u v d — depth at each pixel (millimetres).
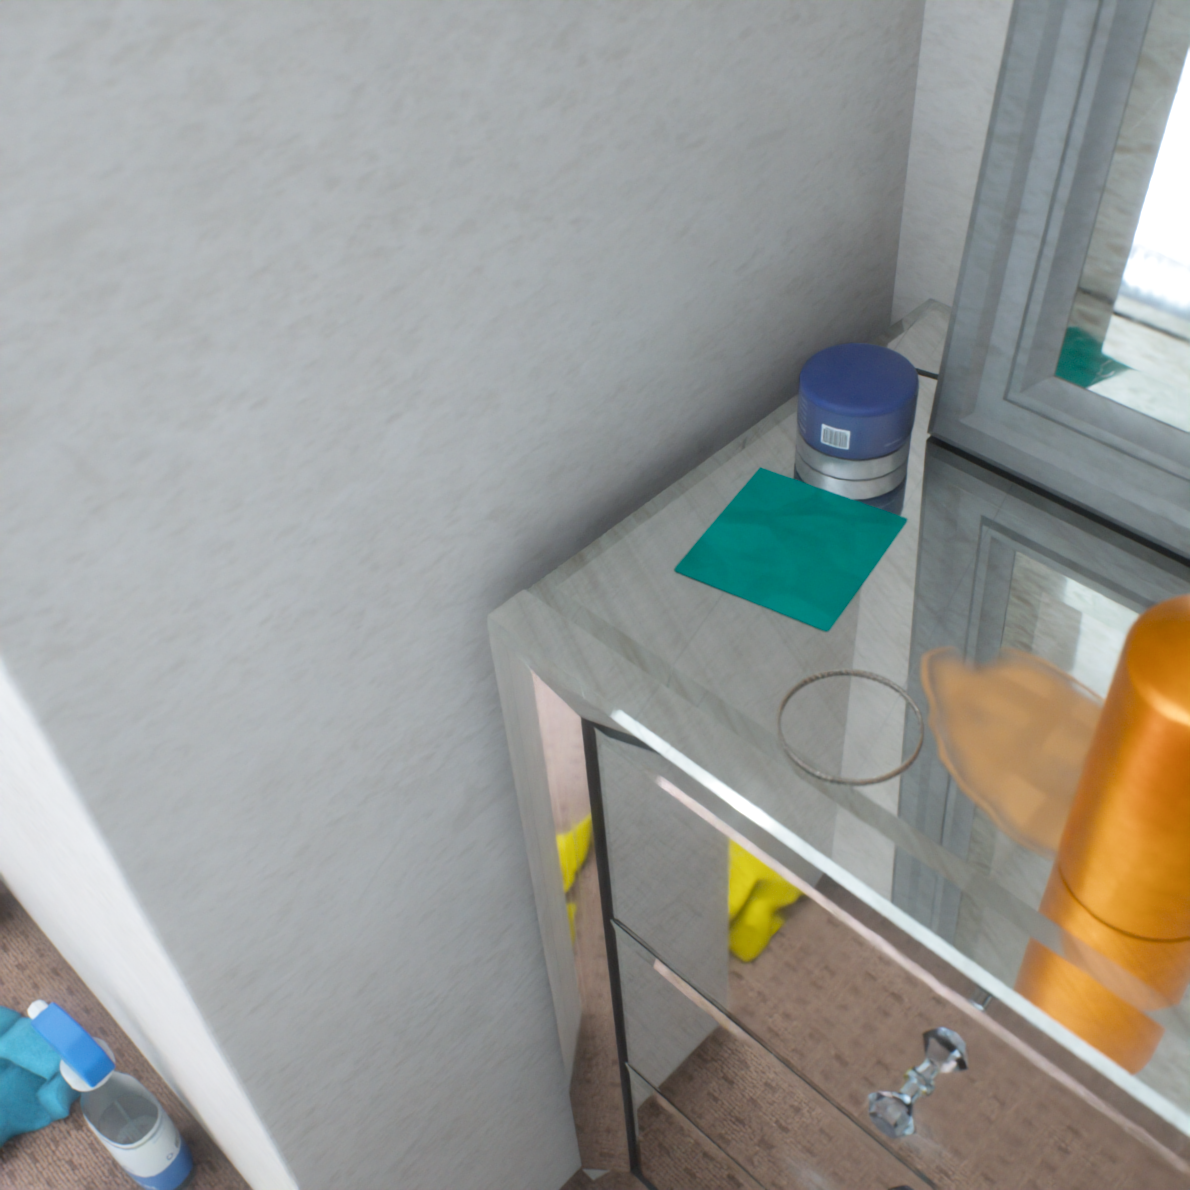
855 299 886
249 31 481
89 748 588
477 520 709
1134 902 529
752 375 838
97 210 472
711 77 675
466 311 629
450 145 574
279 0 484
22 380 482
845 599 688
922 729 624
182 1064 1047
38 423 495
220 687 629
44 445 501
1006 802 594
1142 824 499
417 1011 916
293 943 771
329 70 513
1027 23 615
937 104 813
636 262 702
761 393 856
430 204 581
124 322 501
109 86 454
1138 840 506
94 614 556
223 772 659
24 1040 1377
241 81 488
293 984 791
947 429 761
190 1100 1243
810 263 825
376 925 827
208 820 668
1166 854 503
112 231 480
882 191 846
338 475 619
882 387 733
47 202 457
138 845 640
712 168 711
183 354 526
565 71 602
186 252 506
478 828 859
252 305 539
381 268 579
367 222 561
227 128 493
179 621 591
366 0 510
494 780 846
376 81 531
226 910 712
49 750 574
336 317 573
